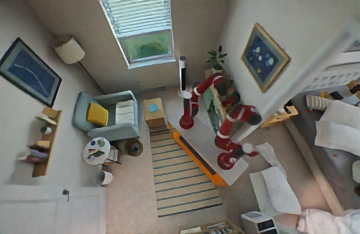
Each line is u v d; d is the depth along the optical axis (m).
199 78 3.031
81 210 1.518
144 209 2.016
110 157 2.233
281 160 2.240
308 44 0.855
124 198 2.100
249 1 1.319
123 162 2.376
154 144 2.502
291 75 1.046
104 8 1.612
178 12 1.762
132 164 2.353
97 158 1.847
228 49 1.988
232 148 1.170
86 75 2.386
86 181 1.903
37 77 1.367
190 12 1.786
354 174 1.597
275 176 1.847
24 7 1.262
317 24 0.764
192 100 1.493
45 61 1.515
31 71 1.300
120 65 2.351
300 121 2.178
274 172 1.893
